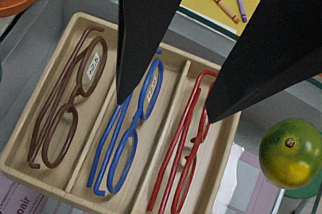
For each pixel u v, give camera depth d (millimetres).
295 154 319
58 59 387
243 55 147
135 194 355
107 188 331
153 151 360
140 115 359
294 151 321
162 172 341
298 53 121
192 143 374
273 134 340
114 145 345
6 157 340
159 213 321
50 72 376
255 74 138
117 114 359
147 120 382
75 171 340
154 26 114
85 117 382
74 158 366
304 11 122
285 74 127
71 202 334
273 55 132
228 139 351
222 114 152
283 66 126
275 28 134
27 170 361
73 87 393
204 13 873
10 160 356
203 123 345
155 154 348
